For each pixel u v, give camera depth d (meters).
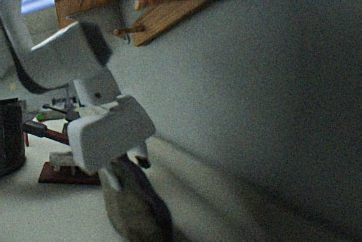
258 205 0.151
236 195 0.172
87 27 0.156
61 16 0.476
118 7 0.426
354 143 0.100
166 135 0.312
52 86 0.205
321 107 0.110
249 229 0.164
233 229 0.178
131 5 0.353
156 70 0.303
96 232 0.198
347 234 0.109
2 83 4.302
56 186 0.307
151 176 0.295
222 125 0.188
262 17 0.132
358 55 0.093
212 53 0.183
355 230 0.106
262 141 0.150
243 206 0.166
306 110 0.118
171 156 0.283
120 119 0.207
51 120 1.042
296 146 0.127
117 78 0.552
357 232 0.105
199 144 0.230
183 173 0.258
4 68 0.179
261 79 0.141
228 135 0.183
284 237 0.135
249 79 0.151
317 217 0.123
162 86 0.294
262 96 0.143
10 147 0.397
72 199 0.264
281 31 0.123
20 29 0.214
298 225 0.124
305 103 0.117
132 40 0.381
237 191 0.170
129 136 0.214
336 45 0.099
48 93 3.775
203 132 0.218
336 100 0.103
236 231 0.175
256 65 0.143
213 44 0.180
